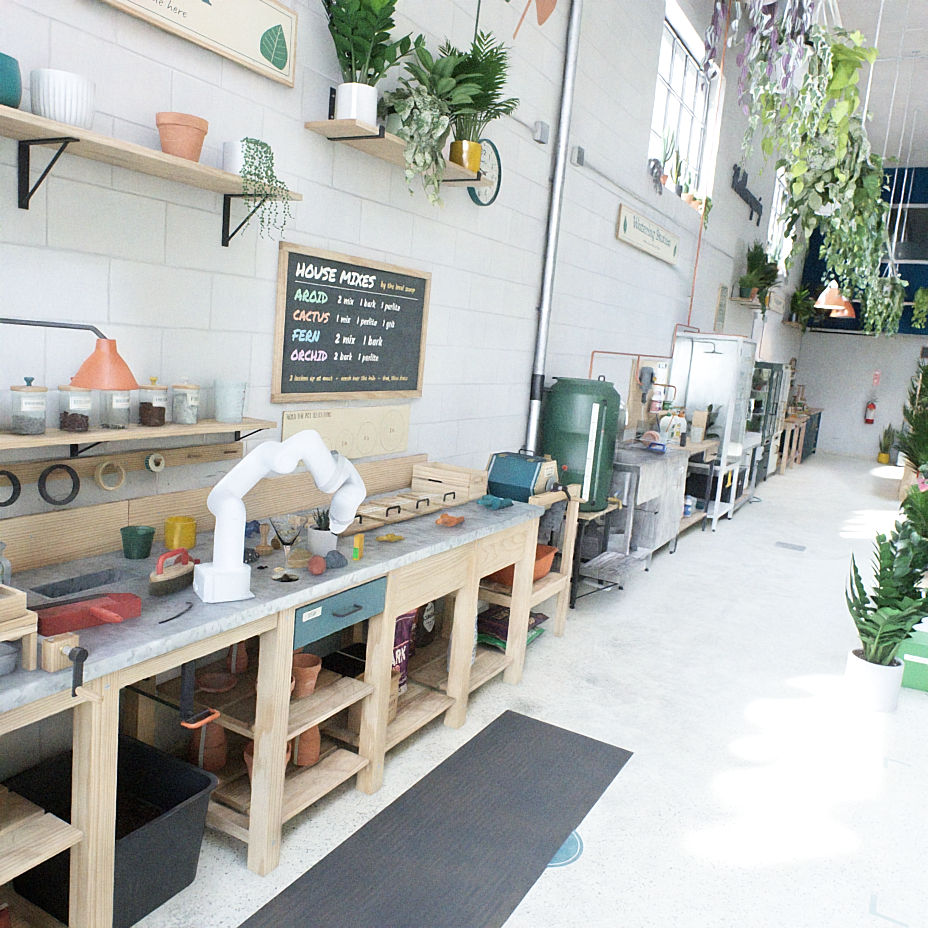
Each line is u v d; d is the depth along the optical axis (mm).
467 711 3622
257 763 2399
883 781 3328
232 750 2867
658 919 2400
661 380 7723
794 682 4285
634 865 2641
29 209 2185
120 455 2535
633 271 6589
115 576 2398
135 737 2677
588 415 5062
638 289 6771
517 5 4290
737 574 6356
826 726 3792
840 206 4373
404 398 3929
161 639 1909
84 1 2226
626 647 4575
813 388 16048
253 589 2315
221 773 2717
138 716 2664
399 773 3067
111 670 1797
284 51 2846
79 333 2371
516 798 2958
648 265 6905
